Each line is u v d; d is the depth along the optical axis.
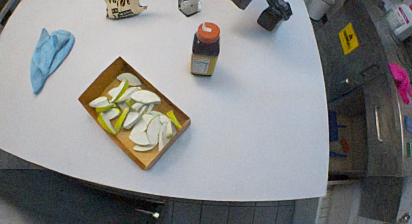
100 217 0.412
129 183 0.362
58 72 0.395
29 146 0.339
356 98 0.927
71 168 0.349
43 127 0.358
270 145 0.414
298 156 0.416
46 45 0.384
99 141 0.373
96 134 0.375
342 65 0.937
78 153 0.360
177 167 0.382
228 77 0.440
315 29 1.690
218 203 1.195
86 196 0.553
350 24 0.813
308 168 0.412
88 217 0.383
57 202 0.393
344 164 1.198
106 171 0.361
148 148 0.372
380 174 0.562
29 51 0.396
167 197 0.855
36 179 0.501
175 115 0.391
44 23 0.424
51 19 0.430
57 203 0.386
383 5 0.742
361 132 1.157
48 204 0.350
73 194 0.522
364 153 1.086
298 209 1.172
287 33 0.501
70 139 0.364
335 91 1.011
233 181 0.388
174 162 0.383
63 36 0.379
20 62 0.383
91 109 0.380
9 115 0.343
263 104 0.435
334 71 1.023
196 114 0.411
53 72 0.393
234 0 0.382
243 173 0.394
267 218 1.201
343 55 0.921
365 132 1.110
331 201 1.226
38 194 0.379
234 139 0.408
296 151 0.419
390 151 0.527
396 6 0.638
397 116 0.500
